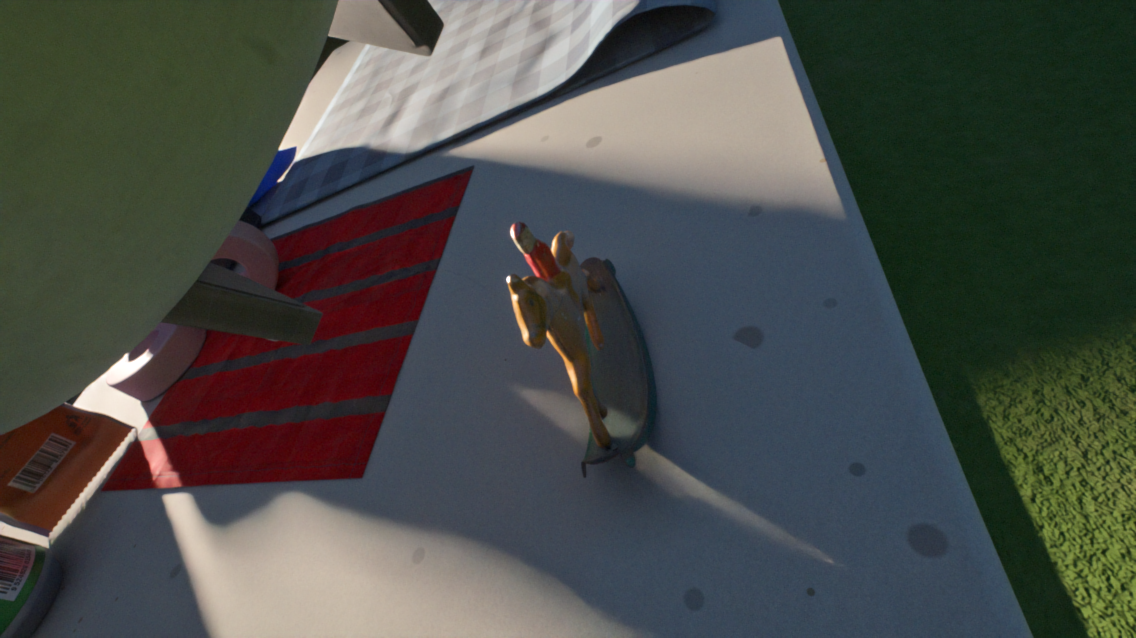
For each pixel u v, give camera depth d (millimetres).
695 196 269
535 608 182
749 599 155
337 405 299
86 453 369
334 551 237
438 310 311
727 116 296
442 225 365
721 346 210
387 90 590
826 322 196
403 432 263
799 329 199
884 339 183
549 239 303
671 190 280
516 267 301
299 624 222
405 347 302
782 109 279
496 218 342
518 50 484
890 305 191
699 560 167
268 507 275
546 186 337
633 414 198
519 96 425
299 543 250
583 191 316
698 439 192
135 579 289
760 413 187
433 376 278
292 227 493
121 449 385
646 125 328
